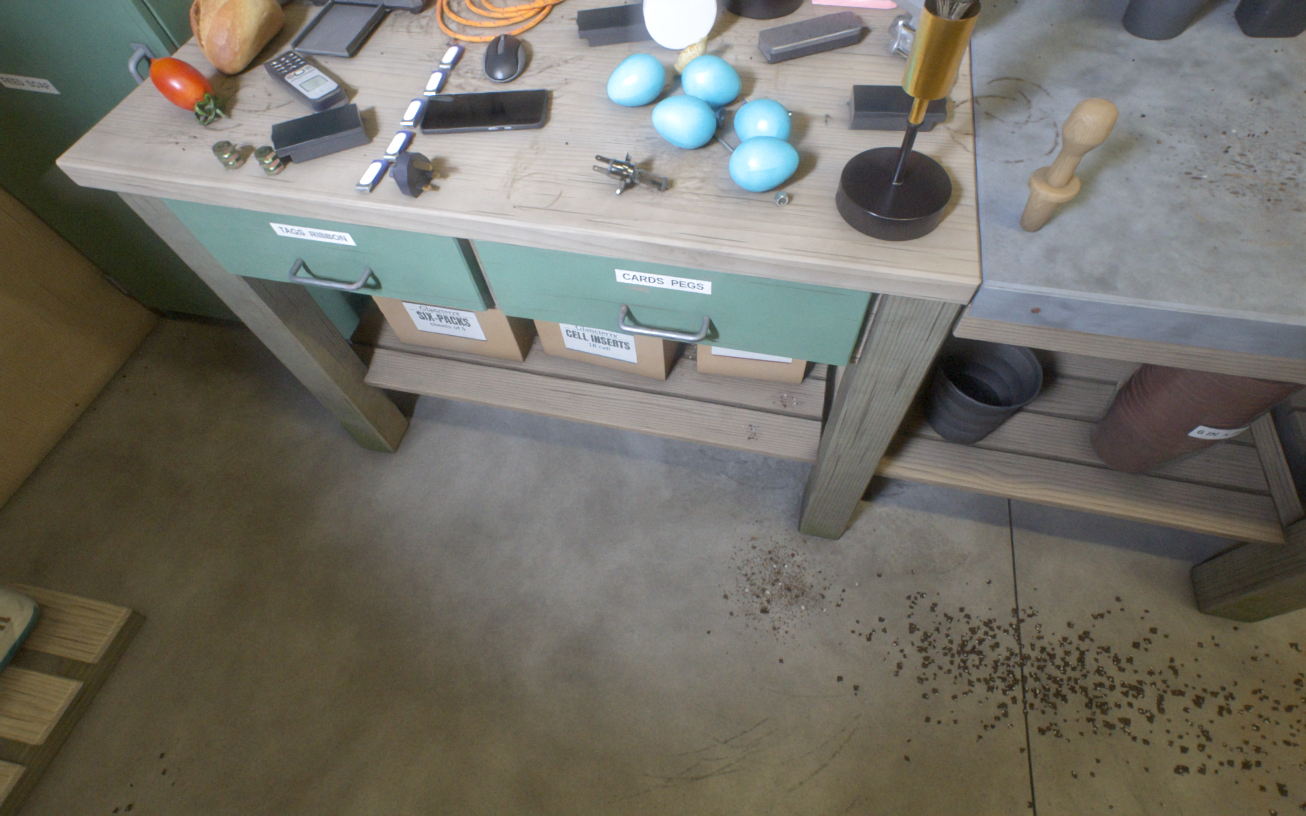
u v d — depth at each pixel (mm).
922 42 559
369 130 848
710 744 1204
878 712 1219
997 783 1152
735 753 1195
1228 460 1201
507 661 1300
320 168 811
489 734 1232
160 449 1609
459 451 1563
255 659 1328
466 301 912
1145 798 1134
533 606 1356
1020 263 670
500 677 1285
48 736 1235
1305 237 668
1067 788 1145
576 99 861
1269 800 1129
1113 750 1172
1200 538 1366
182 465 1582
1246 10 851
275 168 806
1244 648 1253
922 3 791
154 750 1251
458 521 1467
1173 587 1316
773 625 1312
